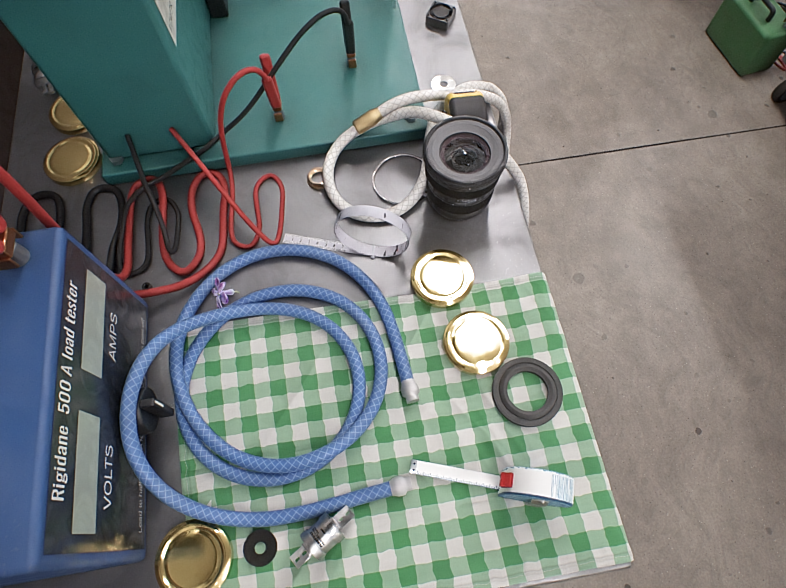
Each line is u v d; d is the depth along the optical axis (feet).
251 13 2.468
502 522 1.673
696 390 4.803
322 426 1.796
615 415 4.728
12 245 1.346
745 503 4.431
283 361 1.887
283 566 1.635
